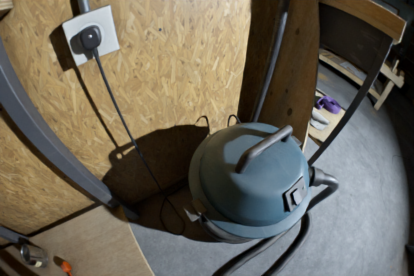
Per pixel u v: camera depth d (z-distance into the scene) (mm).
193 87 461
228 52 439
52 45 179
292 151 357
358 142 1007
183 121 536
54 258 328
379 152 936
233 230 325
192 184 398
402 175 761
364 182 778
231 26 378
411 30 1088
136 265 389
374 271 382
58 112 267
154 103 421
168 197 765
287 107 624
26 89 185
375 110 1338
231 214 319
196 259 579
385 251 436
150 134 488
